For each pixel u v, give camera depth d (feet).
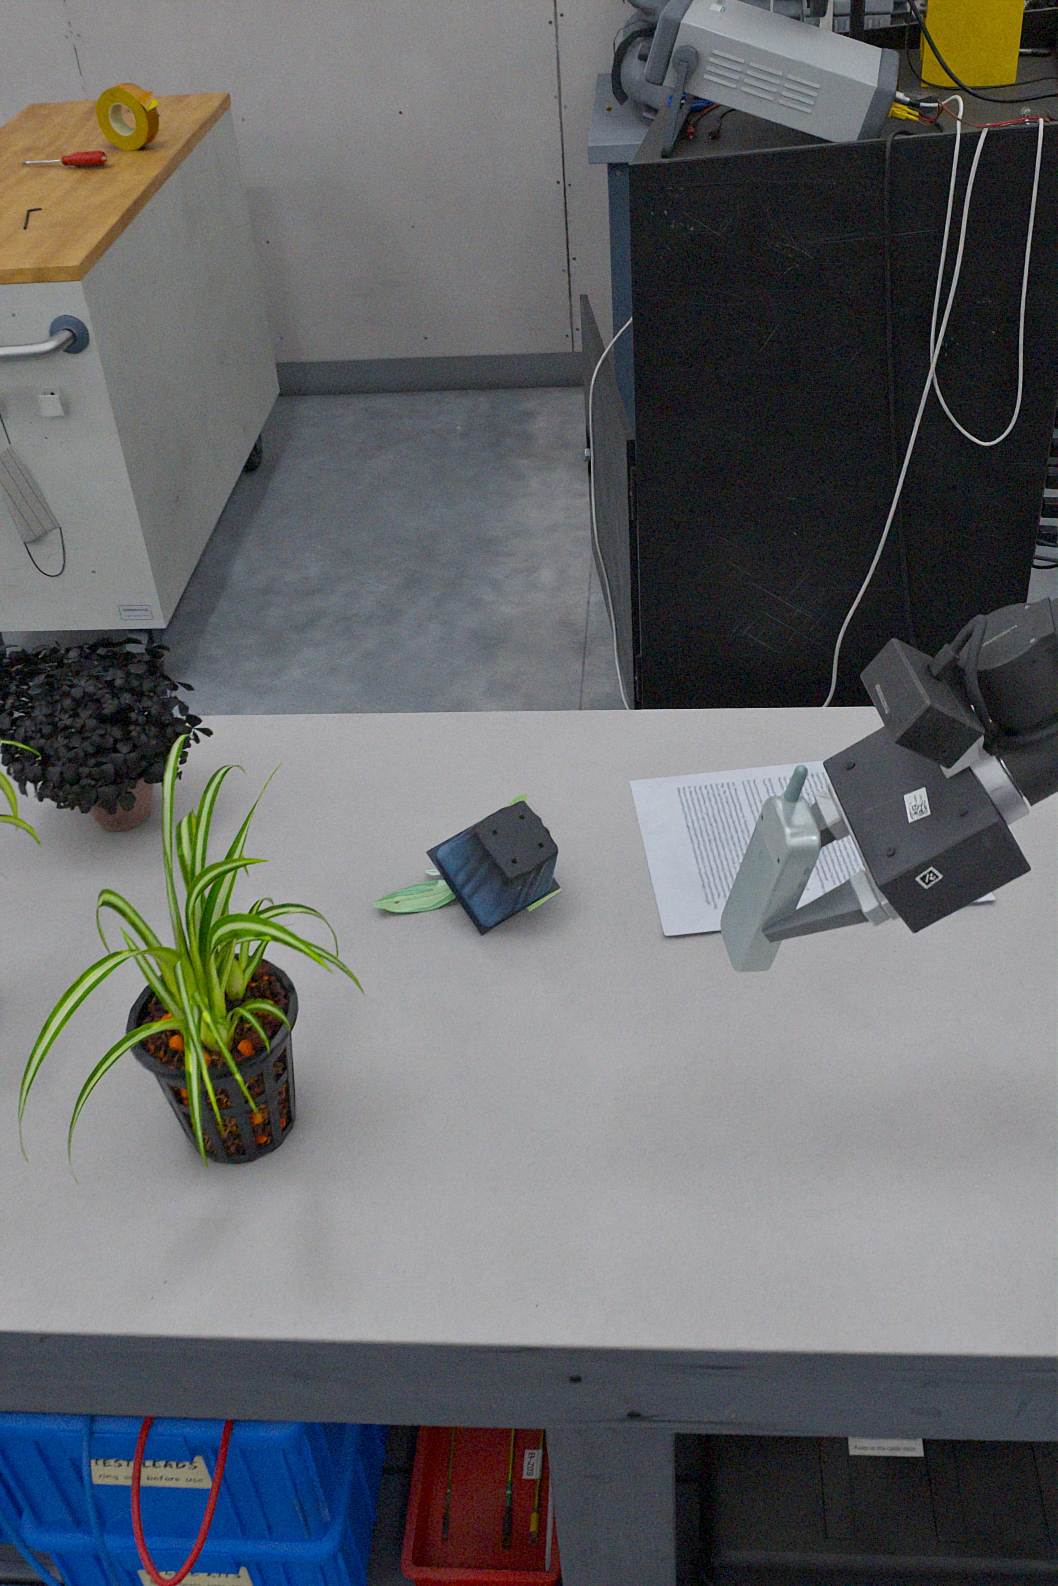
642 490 7.875
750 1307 3.252
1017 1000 3.898
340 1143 3.672
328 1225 3.487
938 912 3.011
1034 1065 3.726
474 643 10.766
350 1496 4.319
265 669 10.671
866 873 3.059
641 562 8.136
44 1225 3.534
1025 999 3.899
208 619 11.255
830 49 6.860
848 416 7.403
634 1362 3.242
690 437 7.640
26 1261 3.458
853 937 4.116
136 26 12.475
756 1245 3.373
